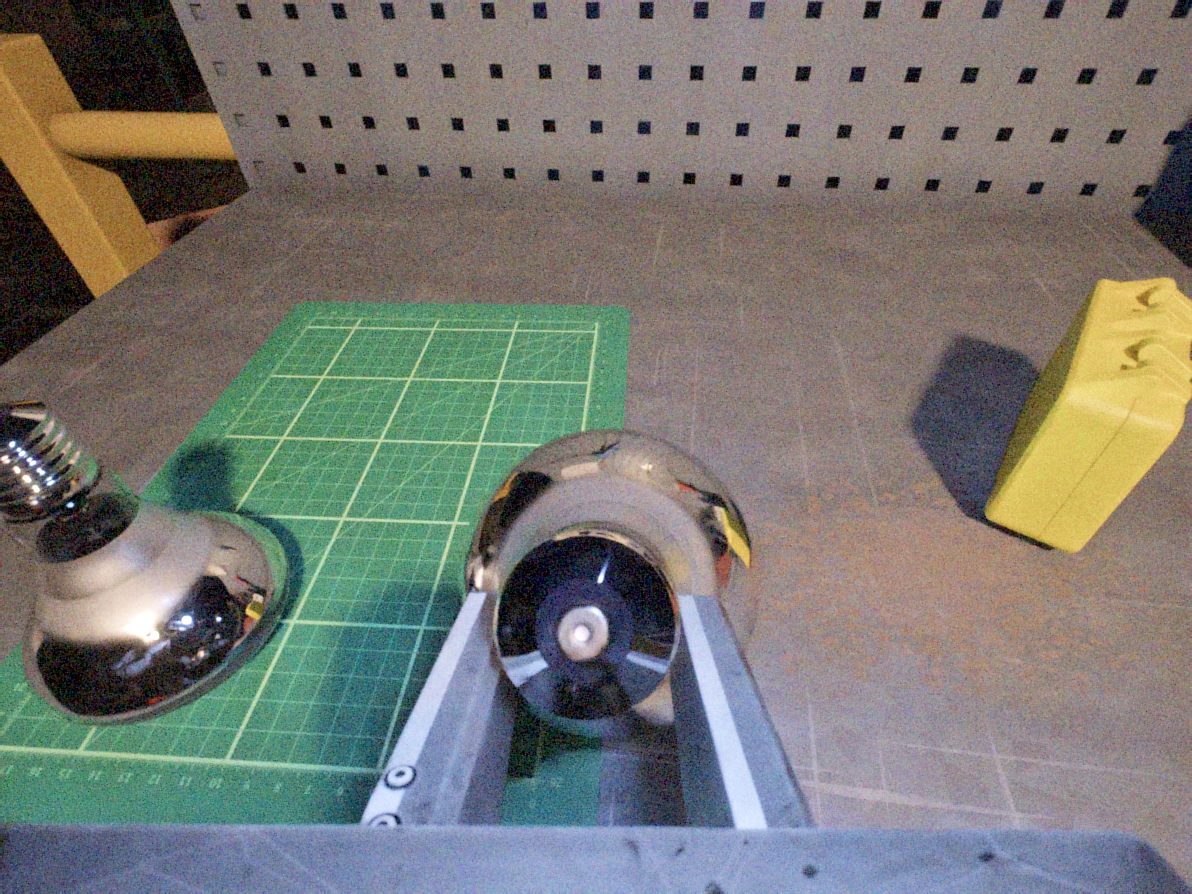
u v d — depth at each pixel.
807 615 0.233
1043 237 0.454
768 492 0.278
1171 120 0.431
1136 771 0.191
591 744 0.197
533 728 0.201
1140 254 0.432
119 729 0.204
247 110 0.511
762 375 0.341
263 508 0.273
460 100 0.483
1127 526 0.260
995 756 0.195
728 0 0.417
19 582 0.251
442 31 0.452
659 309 0.393
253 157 0.538
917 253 0.440
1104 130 0.440
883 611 0.233
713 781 0.073
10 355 1.887
